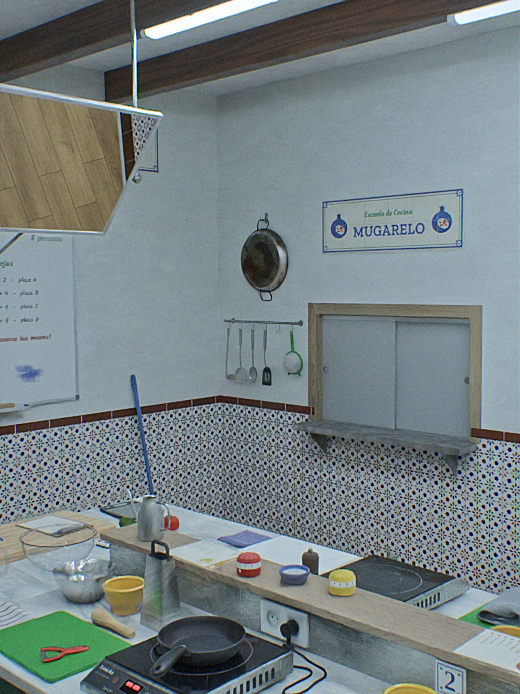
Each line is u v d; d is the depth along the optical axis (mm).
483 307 4073
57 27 3707
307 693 1868
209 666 1856
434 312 4250
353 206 4563
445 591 2355
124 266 4804
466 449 4068
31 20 3736
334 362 4773
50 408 4500
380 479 4552
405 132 4318
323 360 4829
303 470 4933
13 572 2662
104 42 3507
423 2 3239
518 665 1696
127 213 4802
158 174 4950
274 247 4906
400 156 4347
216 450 5384
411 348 4439
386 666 1910
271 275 4946
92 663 1999
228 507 5397
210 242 5271
